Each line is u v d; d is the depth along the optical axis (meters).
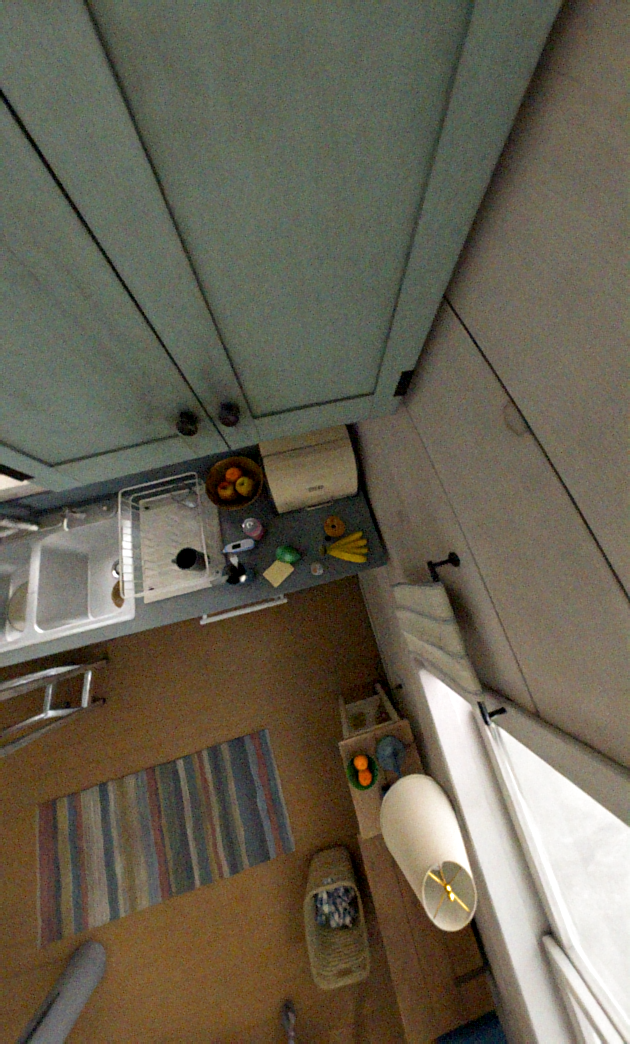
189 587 0.842
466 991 0.844
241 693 1.533
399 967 0.862
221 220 0.193
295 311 0.278
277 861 1.284
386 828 0.660
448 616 0.437
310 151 0.172
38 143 0.136
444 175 0.196
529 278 0.219
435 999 0.837
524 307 0.231
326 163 0.179
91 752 1.411
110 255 0.189
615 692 0.235
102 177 0.154
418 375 0.436
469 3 0.133
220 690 1.535
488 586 0.395
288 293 0.258
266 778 1.396
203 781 1.382
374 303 0.292
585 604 0.246
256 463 0.900
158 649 1.596
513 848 0.628
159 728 1.461
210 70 0.134
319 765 1.427
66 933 1.161
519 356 0.250
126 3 0.112
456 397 0.358
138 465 0.445
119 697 1.505
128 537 0.891
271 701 1.524
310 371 0.365
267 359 0.327
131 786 1.363
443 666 0.494
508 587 0.351
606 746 0.255
